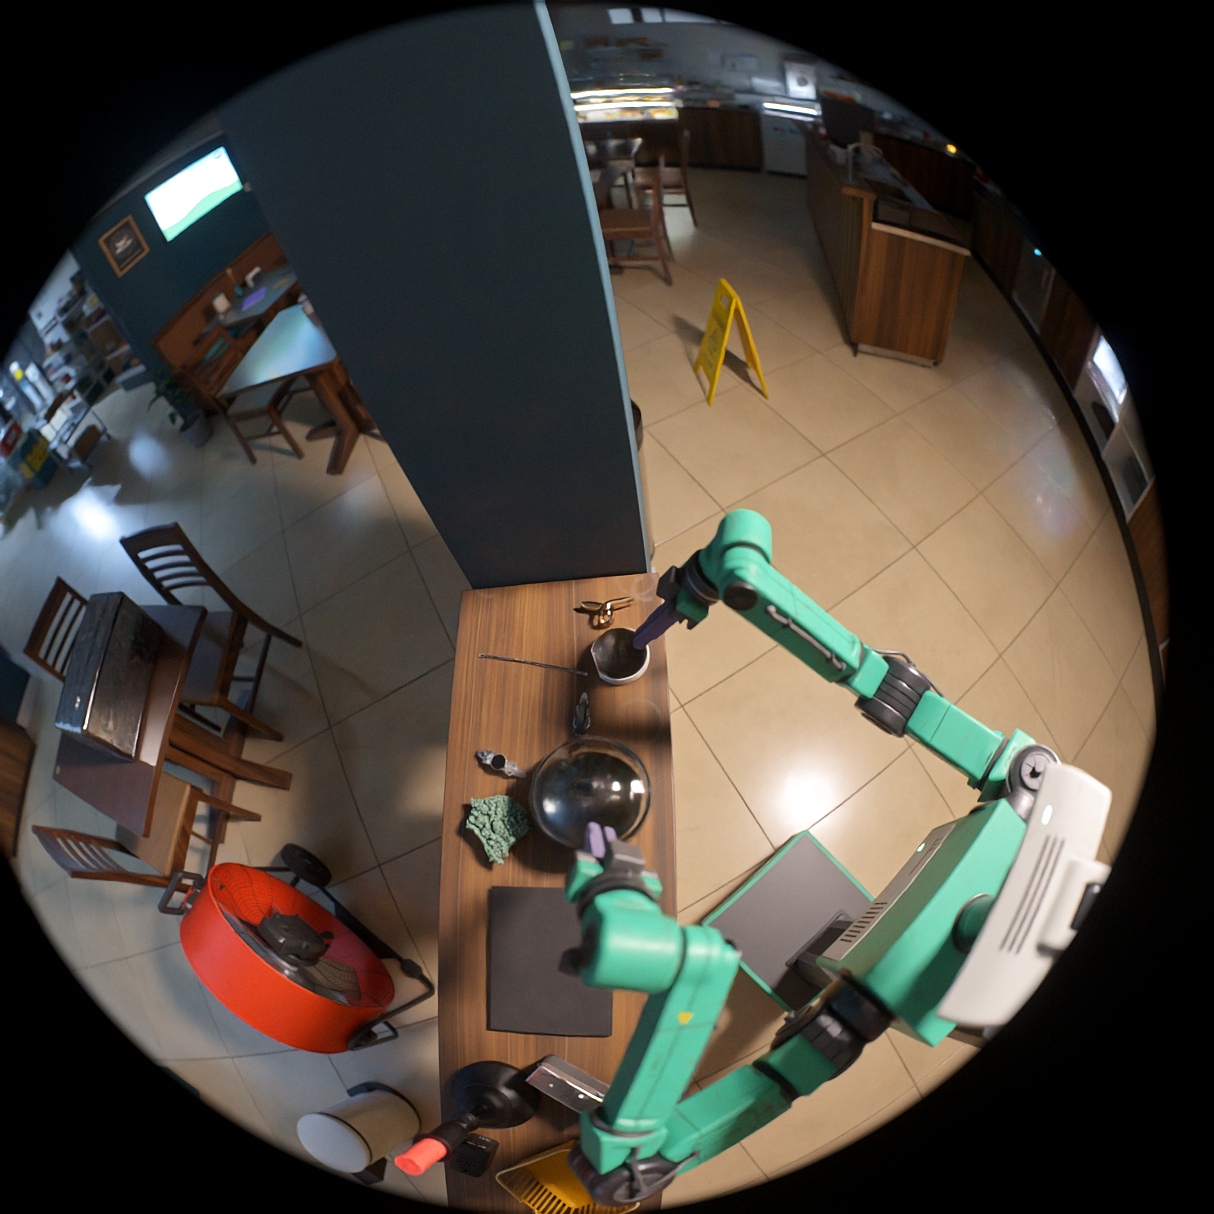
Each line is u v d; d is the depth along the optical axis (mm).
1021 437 2122
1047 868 239
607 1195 262
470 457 708
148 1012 1468
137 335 2725
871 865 1458
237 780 2039
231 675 1826
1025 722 1510
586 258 459
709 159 4416
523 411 640
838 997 405
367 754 2000
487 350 560
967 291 2857
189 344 3165
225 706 1767
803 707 1778
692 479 2337
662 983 340
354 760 1997
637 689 839
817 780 1647
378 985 1397
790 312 2862
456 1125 404
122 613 1300
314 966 1232
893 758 1612
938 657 1735
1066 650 1572
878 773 1604
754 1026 1277
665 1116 309
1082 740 1377
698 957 351
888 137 3196
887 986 369
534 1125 518
